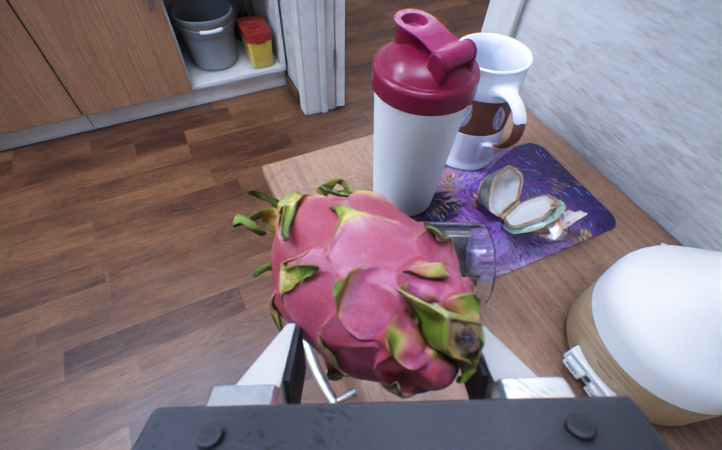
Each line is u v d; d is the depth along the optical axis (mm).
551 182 498
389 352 119
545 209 438
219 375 1127
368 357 130
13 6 1268
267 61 1840
